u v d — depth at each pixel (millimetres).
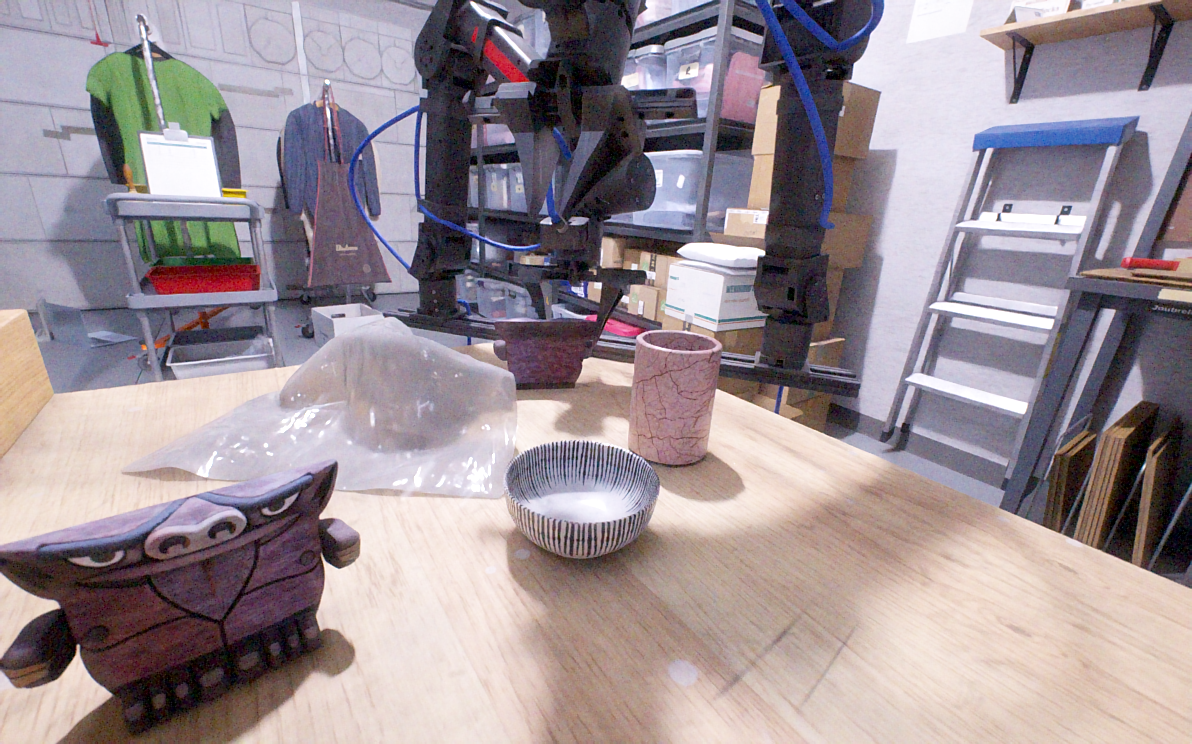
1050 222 1738
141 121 2592
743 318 1919
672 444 426
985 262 1949
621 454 371
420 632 258
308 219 3357
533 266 610
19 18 3258
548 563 313
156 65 2561
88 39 3451
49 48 3364
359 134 3351
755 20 2004
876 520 376
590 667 244
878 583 311
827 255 600
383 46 4436
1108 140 1508
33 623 187
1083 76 1657
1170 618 296
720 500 391
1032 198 1807
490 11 627
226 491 224
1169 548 1477
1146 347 1630
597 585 297
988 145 1745
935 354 2139
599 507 364
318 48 4161
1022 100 1790
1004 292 1914
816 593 300
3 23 3225
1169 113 1519
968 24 1884
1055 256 1779
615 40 339
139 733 204
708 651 257
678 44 2134
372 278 3427
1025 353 1889
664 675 242
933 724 226
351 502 362
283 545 238
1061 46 1689
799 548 340
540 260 3405
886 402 2338
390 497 371
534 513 289
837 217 1967
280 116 4170
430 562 308
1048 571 331
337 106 3215
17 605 261
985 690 244
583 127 324
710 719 223
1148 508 1316
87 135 3583
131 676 207
